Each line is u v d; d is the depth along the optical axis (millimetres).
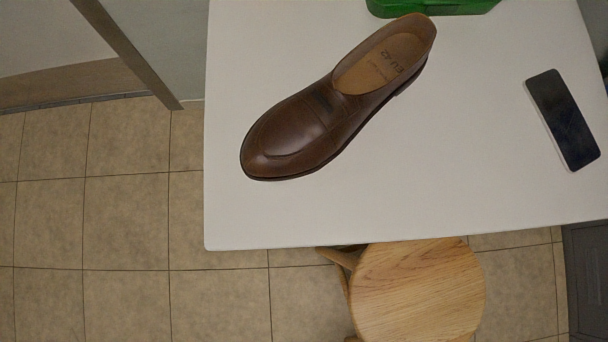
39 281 1146
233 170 469
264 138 436
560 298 1129
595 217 453
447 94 490
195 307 1135
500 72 498
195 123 1263
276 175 445
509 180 465
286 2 521
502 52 505
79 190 1215
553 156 472
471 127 480
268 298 1142
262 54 503
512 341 1103
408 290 718
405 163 470
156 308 1133
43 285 1143
